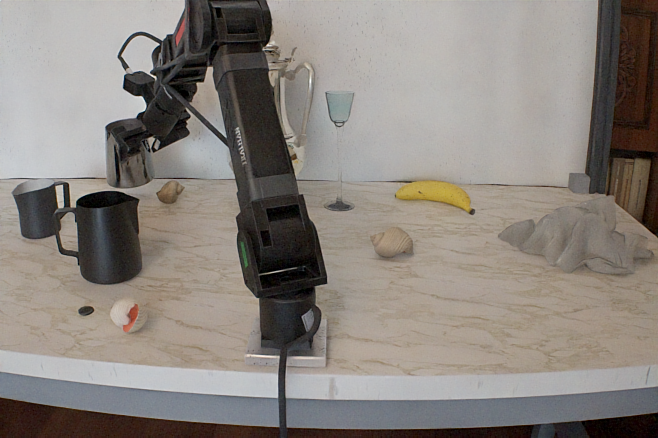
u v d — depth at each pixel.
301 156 1.101
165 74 0.913
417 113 1.260
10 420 1.547
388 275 0.856
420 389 0.626
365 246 0.957
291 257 0.631
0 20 1.194
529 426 1.617
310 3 1.182
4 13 1.189
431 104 1.250
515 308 0.760
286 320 0.629
